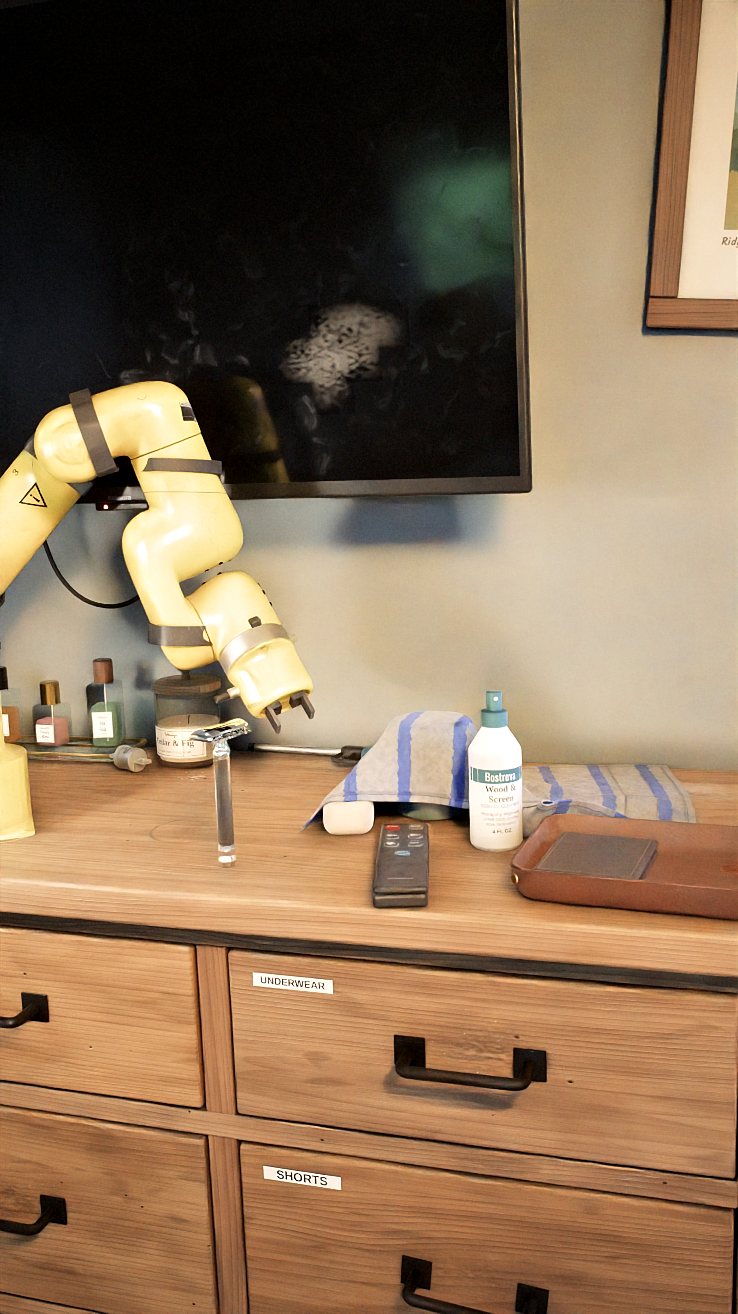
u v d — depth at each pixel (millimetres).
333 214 1258
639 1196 1012
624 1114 997
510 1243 1046
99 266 1345
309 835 1203
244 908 1038
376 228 1248
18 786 1245
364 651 1522
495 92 1185
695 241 1316
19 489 1322
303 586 1532
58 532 1621
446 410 1271
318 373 1301
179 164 1293
